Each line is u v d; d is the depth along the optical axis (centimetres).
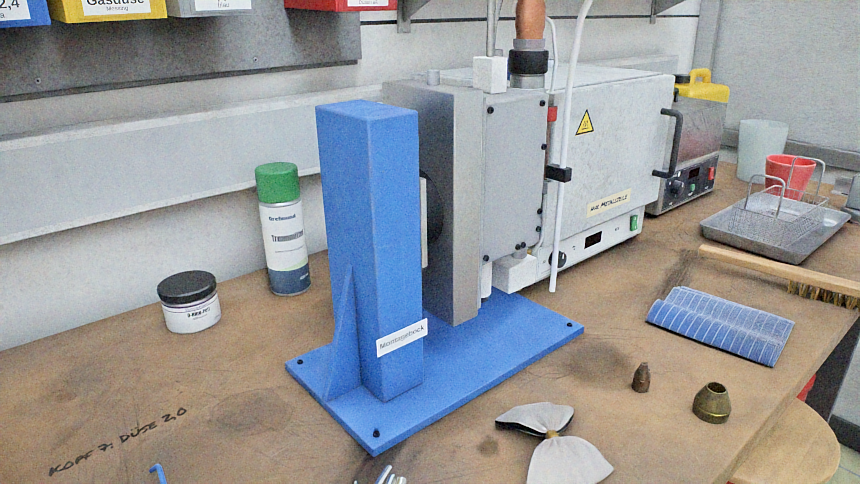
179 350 74.6
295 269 87.0
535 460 54.1
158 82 79.0
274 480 54.0
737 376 68.3
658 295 87.8
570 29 135.6
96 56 71.6
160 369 70.6
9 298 74.9
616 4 144.8
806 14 153.1
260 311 84.2
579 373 69.6
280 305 85.9
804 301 85.3
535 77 67.2
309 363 70.0
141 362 72.0
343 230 59.0
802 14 153.9
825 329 77.7
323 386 65.7
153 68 76.7
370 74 102.7
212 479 54.0
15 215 68.2
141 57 75.2
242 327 80.0
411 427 59.4
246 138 85.5
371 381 63.6
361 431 58.7
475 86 65.4
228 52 82.8
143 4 59.7
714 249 94.7
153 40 75.6
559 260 87.7
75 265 79.4
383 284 57.2
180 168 80.3
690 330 75.8
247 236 96.4
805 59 156.5
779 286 90.0
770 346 71.3
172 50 77.6
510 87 68.9
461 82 86.3
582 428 60.5
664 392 65.8
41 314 78.2
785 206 121.6
